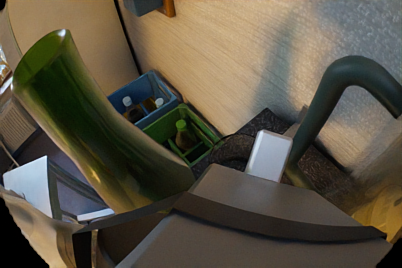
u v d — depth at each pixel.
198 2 0.355
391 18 0.115
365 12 0.140
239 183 0.058
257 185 0.062
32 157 1.220
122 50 0.984
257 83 0.358
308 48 0.230
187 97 0.719
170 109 0.733
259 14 0.262
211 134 0.629
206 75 0.503
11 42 0.773
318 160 0.278
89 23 0.763
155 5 0.413
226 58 0.392
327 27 0.190
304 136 0.156
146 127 0.652
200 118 0.733
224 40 0.364
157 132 0.700
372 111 0.190
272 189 0.061
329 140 0.279
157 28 0.590
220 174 0.063
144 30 0.704
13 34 0.463
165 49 0.634
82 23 0.737
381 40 0.140
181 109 0.702
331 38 0.194
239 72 0.384
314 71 0.241
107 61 0.958
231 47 0.359
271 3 0.234
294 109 0.314
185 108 0.696
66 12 0.643
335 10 0.169
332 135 0.269
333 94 0.113
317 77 0.242
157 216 0.052
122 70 1.059
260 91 0.364
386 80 0.077
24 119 1.079
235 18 0.306
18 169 0.407
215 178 0.056
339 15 0.169
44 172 0.417
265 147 0.086
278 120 0.326
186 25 0.441
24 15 0.467
